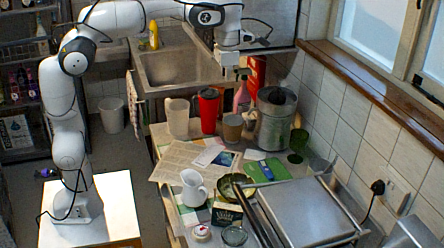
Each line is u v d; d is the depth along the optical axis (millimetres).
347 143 1313
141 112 3031
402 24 1119
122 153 2981
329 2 1428
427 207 947
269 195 1122
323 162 1368
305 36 1492
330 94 1377
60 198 1248
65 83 1007
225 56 1121
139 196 2562
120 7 947
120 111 3132
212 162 1524
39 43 2330
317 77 1448
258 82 1945
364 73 1230
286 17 1462
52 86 986
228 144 1639
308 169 1325
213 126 1681
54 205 1247
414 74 1091
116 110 3086
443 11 945
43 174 2642
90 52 933
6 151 2797
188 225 1226
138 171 2796
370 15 1268
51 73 971
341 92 1305
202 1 1011
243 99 1765
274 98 1503
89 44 935
